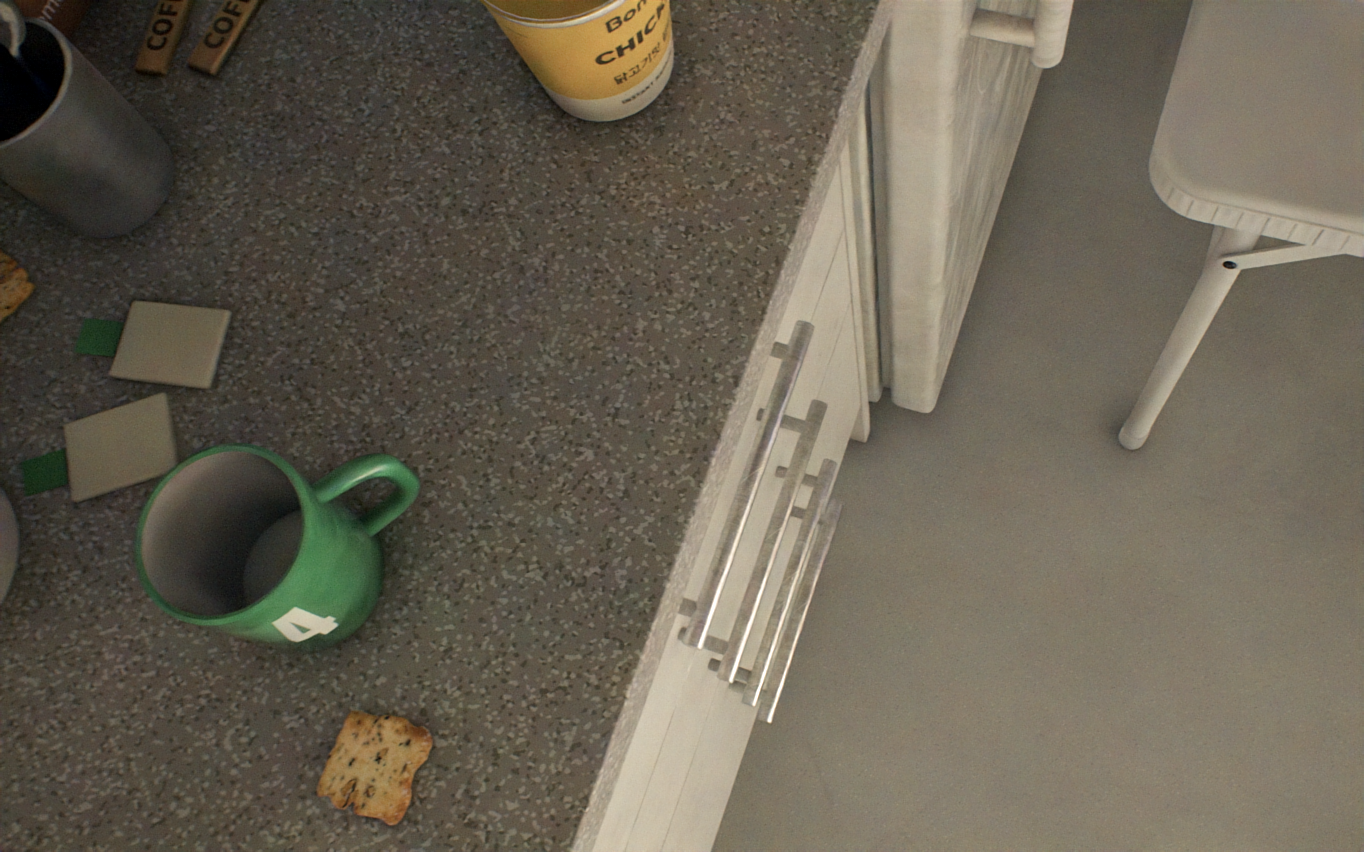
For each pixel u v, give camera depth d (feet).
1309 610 4.588
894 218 3.464
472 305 2.197
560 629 1.999
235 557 2.058
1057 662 4.663
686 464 2.051
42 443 2.240
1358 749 4.425
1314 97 2.645
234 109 2.399
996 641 4.718
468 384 2.152
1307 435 4.778
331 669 2.035
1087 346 5.010
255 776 2.000
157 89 2.440
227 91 2.414
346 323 2.223
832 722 4.717
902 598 4.818
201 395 2.222
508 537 2.058
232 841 1.974
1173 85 2.725
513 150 2.279
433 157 2.300
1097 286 5.079
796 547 3.262
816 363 3.462
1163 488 4.798
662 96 2.268
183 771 2.020
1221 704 4.536
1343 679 4.501
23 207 2.402
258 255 2.292
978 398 5.012
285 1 2.459
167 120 2.414
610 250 2.189
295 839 1.960
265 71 2.415
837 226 3.194
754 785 4.690
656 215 2.197
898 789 4.611
